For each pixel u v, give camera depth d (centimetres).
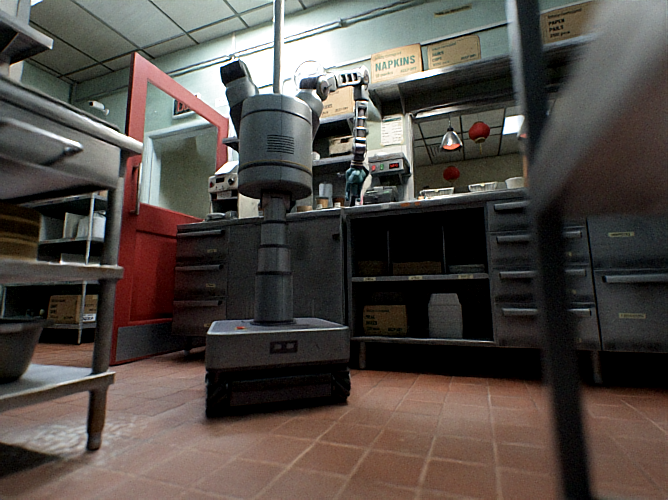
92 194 321.7
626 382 158.2
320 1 310.9
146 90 245.4
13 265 80.8
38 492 75.8
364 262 203.4
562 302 35.0
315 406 131.0
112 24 334.1
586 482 32.4
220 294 224.6
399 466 84.9
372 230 241.7
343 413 123.0
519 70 39.5
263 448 96.1
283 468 84.6
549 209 32.8
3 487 78.1
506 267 167.9
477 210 185.9
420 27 276.3
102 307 100.9
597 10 208.5
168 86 264.5
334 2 308.7
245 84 165.7
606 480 77.4
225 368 120.9
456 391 148.0
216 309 223.9
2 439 104.3
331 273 199.3
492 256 170.7
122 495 74.3
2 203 85.9
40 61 385.2
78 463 89.1
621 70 14.4
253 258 219.3
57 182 102.8
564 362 34.2
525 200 168.8
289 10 320.4
